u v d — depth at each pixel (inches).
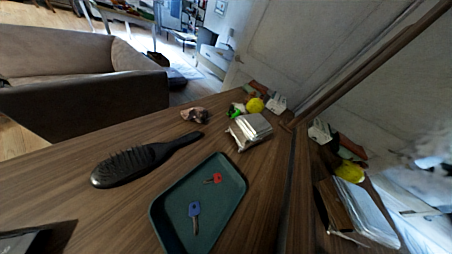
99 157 7.78
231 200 9.05
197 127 13.49
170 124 12.24
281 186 12.21
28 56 21.77
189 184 8.74
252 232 8.21
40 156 6.59
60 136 19.08
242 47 39.67
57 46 24.01
